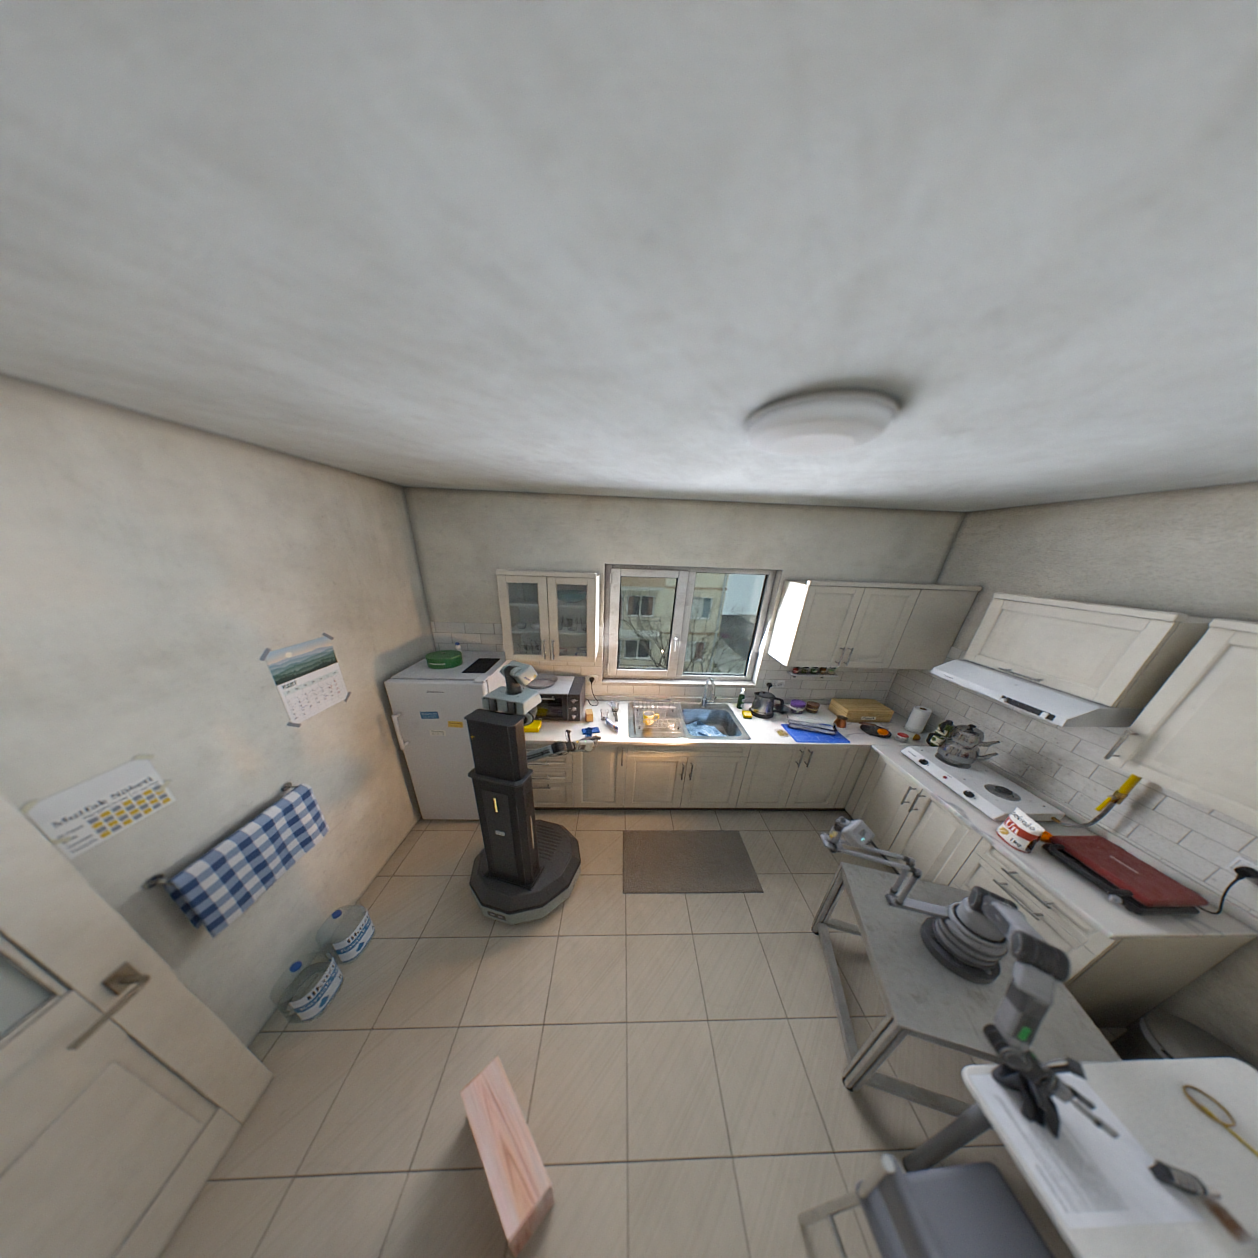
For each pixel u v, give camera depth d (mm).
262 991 1326
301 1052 1274
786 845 2261
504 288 423
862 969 1596
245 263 399
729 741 2163
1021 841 1413
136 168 299
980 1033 1011
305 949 1508
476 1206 991
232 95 247
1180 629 1161
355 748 1747
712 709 2593
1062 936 1264
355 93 243
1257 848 1156
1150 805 1390
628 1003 1446
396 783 2091
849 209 311
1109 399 645
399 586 2036
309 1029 1334
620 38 212
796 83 229
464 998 1442
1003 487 1433
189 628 1051
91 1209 779
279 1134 1098
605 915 1788
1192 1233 679
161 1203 904
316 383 705
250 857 1182
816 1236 966
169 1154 919
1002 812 1560
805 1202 1016
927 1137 1140
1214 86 223
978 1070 885
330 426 975
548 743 2104
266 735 1298
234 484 1155
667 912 1815
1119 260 352
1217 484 1249
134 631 932
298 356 602
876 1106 1199
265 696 1288
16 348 611
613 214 324
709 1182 1043
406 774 2188
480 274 402
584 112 249
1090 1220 688
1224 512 1248
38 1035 696
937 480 1352
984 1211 806
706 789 2362
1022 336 476
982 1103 833
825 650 2227
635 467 1327
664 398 713
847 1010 1365
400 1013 1389
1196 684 1105
